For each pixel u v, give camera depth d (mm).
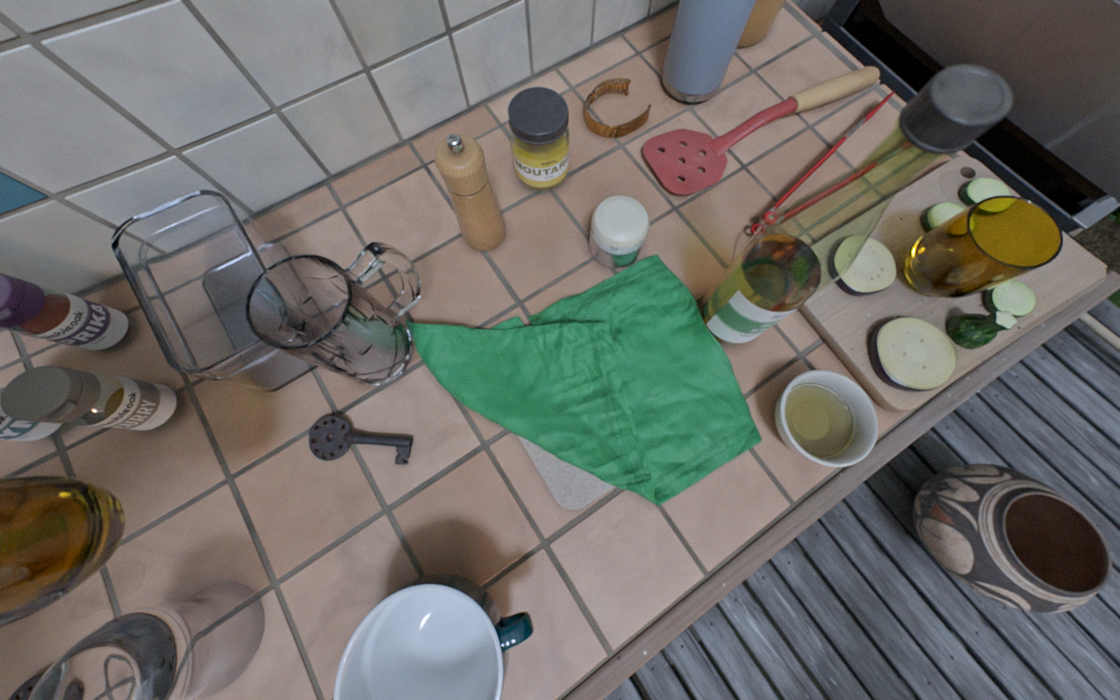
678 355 452
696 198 517
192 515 407
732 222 507
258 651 376
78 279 455
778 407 407
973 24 531
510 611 387
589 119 530
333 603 387
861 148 541
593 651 379
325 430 422
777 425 411
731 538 407
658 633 383
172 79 362
